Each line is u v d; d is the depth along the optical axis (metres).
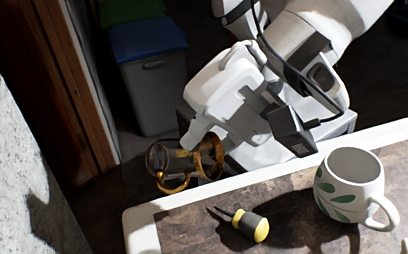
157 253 0.535
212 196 0.605
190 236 0.551
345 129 1.042
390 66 2.376
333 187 0.503
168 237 0.552
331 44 0.387
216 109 0.369
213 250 0.531
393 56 2.465
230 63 0.356
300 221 0.558
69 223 0.562
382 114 2.011
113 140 1.763
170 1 3.484
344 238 0.532
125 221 0.584
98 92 1.590
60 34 1.342
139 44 1.723
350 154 0.556
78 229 0.610
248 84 0.378
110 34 1.855
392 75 2.298
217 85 0.353
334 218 0.533
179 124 1.155
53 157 1.554
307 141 0.388
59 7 1.286
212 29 2.976
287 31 0.398
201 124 0.400
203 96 0.355
